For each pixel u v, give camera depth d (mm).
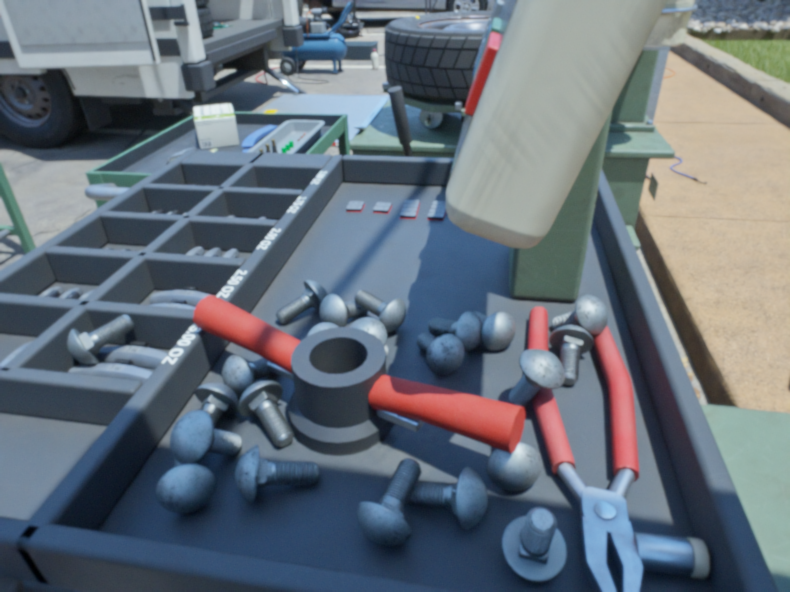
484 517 303
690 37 5696
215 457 344
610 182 1578
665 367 353
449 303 486
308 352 347
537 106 208
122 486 319
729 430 385
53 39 3033
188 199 654
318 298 461
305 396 333
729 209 2368
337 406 328
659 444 343
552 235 448
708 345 1593
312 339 359
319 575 240
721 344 1581
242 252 581
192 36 3142
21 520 269
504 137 216
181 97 3338
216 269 492
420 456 340
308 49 5627
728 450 370
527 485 308
